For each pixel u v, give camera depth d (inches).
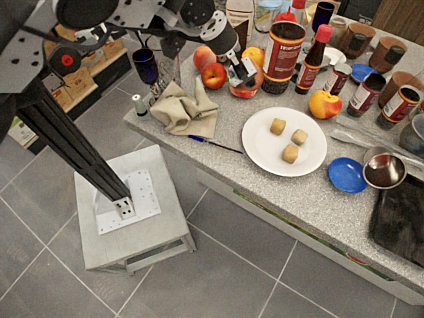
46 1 6.18
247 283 46.02
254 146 20.91
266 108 23.77
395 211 17.70
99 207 32.72
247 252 49.11
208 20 13.91
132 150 63.36
